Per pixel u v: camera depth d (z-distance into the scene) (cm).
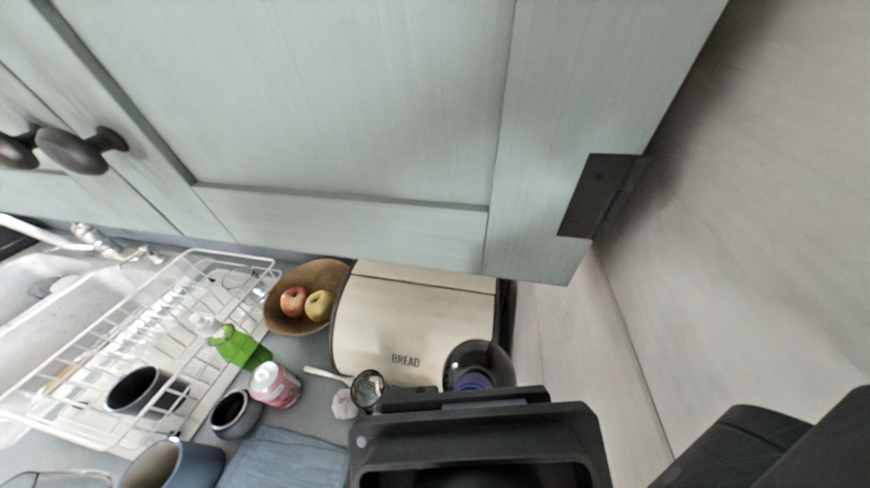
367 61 12.2
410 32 11.0
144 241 97.5
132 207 24.6
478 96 12.3
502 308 86.2
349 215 19.0
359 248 21.7
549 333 31.2
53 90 16.4
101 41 14.2
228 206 21.3
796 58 8.4
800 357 7.5
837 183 7.1
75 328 83.0
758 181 9.2
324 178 18.0
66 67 15.0
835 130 7.3
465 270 20.8
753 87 9.7
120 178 21.7
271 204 20.0
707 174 11.3
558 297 29.3
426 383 51.6
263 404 53.6
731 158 10.3
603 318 18.9
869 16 6.8
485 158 14.4
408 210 17.4
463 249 19.0
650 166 15.3
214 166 19.4
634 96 10.4
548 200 14.6
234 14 12.0
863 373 6.3
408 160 15.5
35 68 15.5
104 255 89.3
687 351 11.4
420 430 10.4
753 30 9.9
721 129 10.9
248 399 50.5
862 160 6.7
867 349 6.3
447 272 57.0
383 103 13.4
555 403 10.5
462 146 14.2
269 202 19.9
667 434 12.0
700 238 11.3
